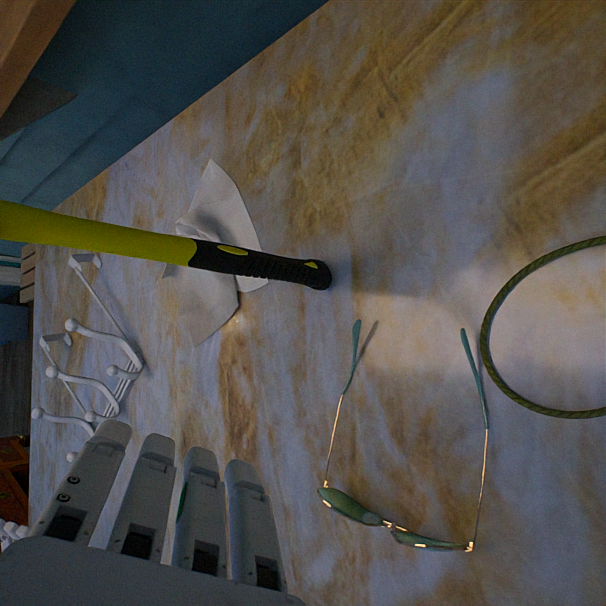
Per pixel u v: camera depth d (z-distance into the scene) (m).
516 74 0.300
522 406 0.287
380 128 0.375
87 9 0.855
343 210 0.398
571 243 0.272
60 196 1.800
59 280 0.912
